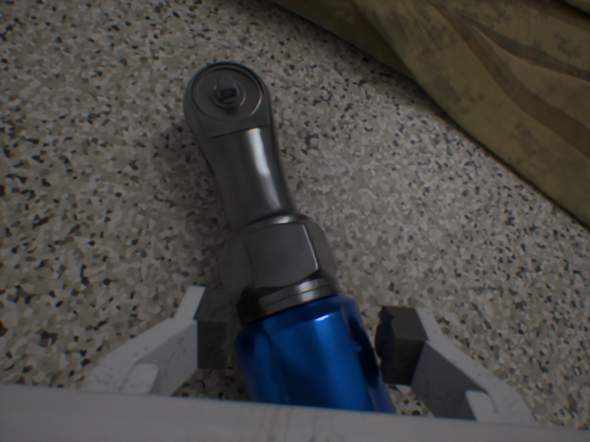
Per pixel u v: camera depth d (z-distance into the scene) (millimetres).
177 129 163
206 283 144
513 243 177
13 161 145
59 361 127
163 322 97
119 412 64
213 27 184
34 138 150
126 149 155
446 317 159
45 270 135
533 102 199
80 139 153
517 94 198
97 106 159
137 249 144
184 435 61
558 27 234
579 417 156
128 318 135
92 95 160
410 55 183
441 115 194
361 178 173
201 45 179
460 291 164
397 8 180
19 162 145
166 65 172
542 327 166
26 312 130
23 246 136
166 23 179
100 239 142
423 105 194
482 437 68
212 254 148
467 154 189
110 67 166
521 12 231
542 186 189
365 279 157
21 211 140
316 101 182
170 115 164
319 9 181
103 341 131
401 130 186
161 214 150
